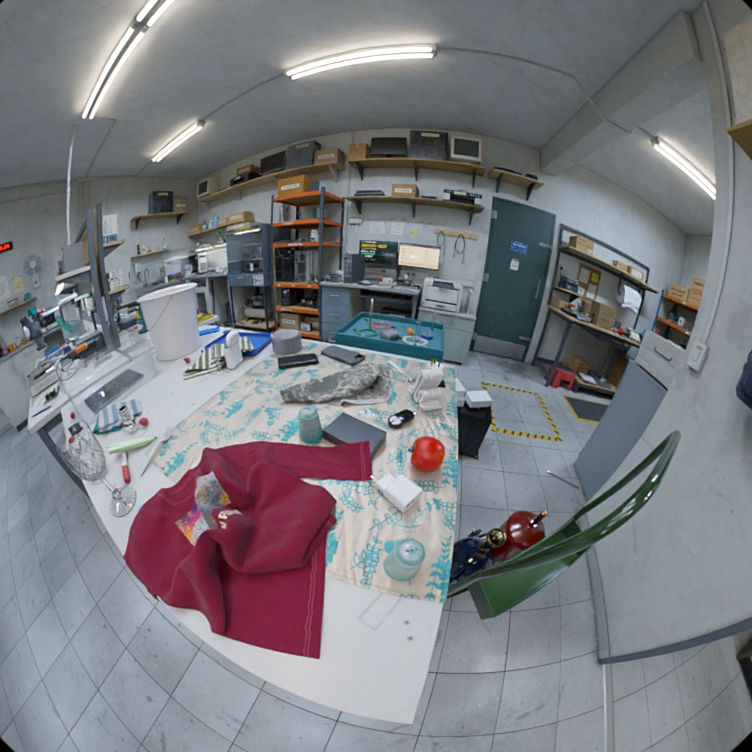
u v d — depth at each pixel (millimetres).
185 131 1124
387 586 224
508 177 1769
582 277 2089
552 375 2224
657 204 947
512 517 599
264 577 212
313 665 115
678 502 262
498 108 1065
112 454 296
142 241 2246
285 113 1441
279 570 221
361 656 133
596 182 1394
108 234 576
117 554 449
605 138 558
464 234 2391
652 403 635
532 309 2539
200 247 3256
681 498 254
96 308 637
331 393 580
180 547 206
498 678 262
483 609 328
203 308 3346
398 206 2454
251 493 306
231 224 2912
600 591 414
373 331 1097
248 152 2276
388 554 247
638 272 1483
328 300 2593
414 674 109
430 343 1023
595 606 377
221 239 3130
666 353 557
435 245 2572
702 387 272
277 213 2850
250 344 852
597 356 2434
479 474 1295
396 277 2816
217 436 431
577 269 2080
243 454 400
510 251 2316
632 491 557
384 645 148
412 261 2582
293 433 473
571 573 605
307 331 2994
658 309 1674
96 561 333
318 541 271
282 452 420
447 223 2400
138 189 1705
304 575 226
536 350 2703
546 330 2587
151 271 2637
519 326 2695
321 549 265
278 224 2339
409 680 102
